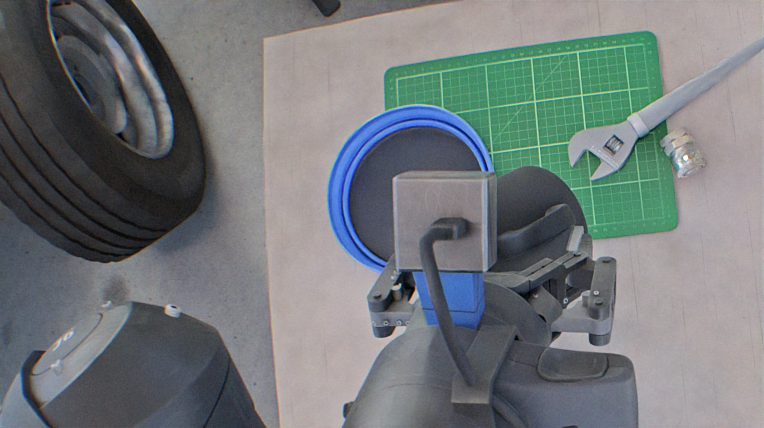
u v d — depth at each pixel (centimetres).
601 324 45.5
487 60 86.5
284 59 86.9
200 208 167.1
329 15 167.7
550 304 45.4
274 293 86.0
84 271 166.7
